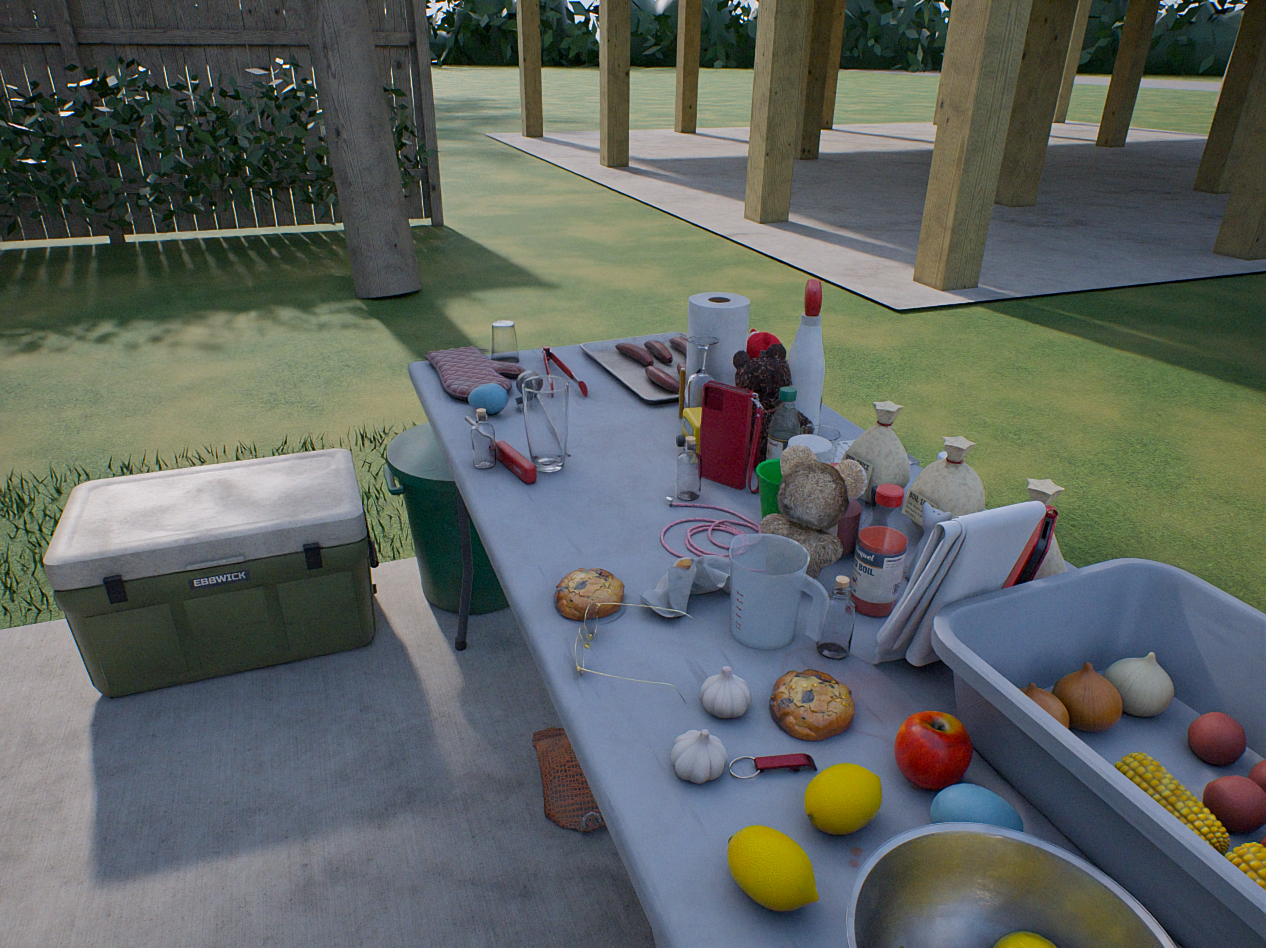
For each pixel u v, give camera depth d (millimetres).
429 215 7352
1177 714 939
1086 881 643
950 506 1195
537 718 1996
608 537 1273
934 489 1214
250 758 1878
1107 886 631
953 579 893
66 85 6135
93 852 1658
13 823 1718
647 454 1530
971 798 760
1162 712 940
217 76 6419
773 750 892
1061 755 730
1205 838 752
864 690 976
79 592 1879
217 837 1692
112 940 1497
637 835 795
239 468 2247
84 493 2108
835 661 1021
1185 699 949
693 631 1071
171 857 1649
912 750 825
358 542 2067
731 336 1560
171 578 1936
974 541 868
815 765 868
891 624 947
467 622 2192
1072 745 721
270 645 2101
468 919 1538
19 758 1873
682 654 1031
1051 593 938
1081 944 647
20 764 1857
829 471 1109
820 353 1518
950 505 1195
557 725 1976
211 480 2184
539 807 1764
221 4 6243
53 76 6088
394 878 1612
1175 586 959
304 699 2047
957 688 880
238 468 2246
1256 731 886
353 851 1665
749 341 1664
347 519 2023
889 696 967
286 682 2101
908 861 673
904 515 1339
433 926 1525
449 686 2092
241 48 6396
